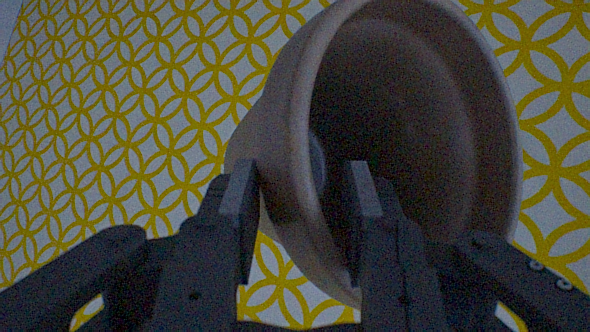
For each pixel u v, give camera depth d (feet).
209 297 0.237
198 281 0.249
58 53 2.007
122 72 1.796
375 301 0.236
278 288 1.308
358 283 0.385
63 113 1.898
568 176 1.058
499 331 0.325
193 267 0.261
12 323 0.239
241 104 1.510
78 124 1.841
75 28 1.995
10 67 2.148
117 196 1.658
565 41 1.126
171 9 1.757
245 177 0.418
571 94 1.093
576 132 1.071
